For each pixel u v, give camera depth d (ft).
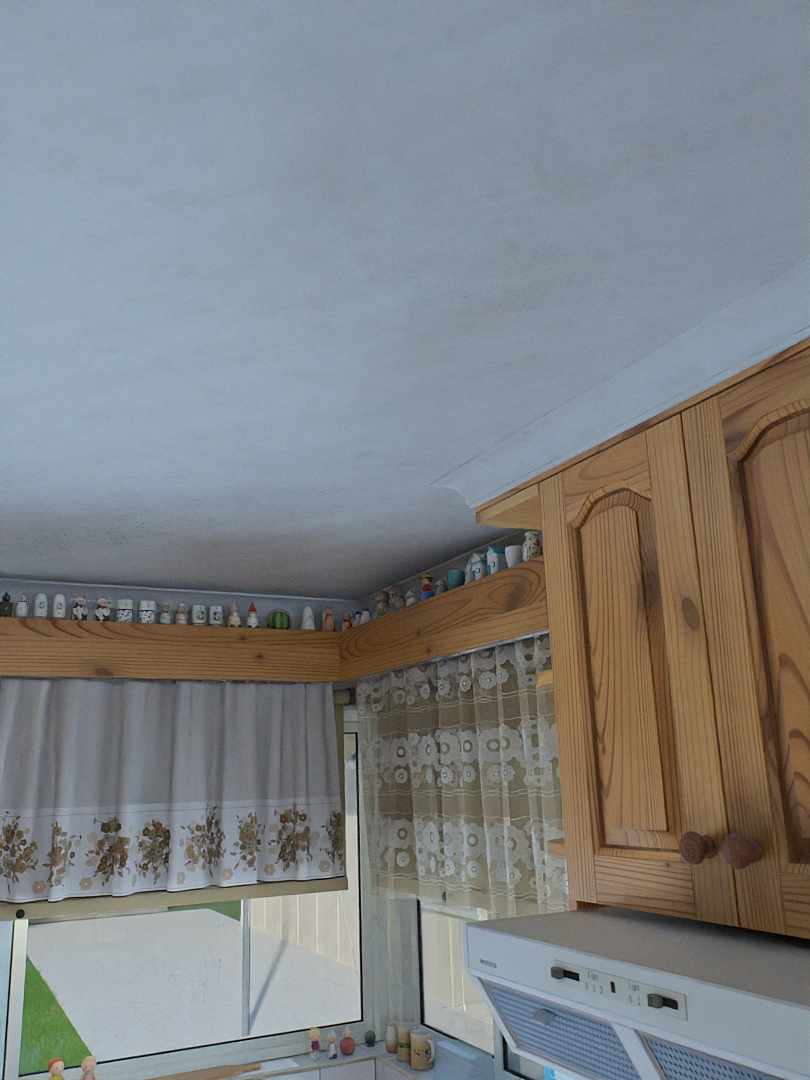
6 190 2.563
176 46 2.081
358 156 2.469
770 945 3.154
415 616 6.887
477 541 6.613
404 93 2.246
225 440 4.497
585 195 2.667
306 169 2.515
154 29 2.032
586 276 3.106
